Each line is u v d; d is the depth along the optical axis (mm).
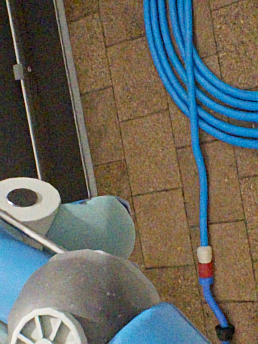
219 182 1777
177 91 1789
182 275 1896
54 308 164
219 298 1833
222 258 1807
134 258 1992
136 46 1870
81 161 2000
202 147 1792
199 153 1768
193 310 1892
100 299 166
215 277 1830
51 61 1953
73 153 1982
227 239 1789
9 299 175
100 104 1980
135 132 1918
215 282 1833
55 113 1949
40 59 1928
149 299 174
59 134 1954
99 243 256
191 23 1734
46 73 1938
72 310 165
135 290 173
